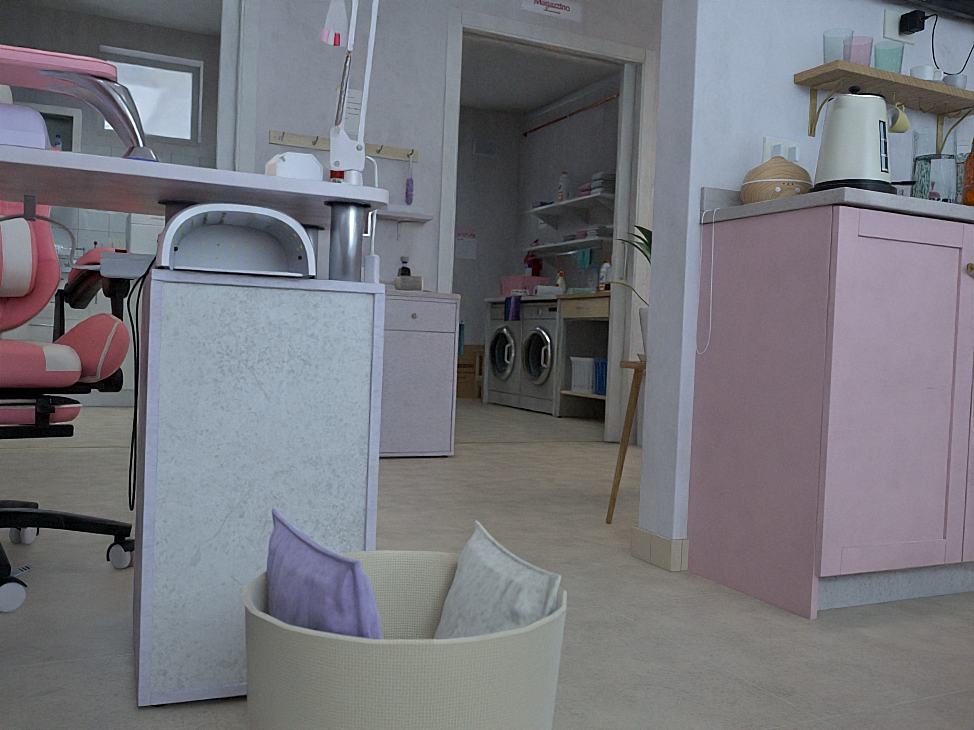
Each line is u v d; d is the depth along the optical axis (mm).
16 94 6064
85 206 1561
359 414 1368
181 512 1273
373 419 1368
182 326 1264
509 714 827
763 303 1989
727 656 1599
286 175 1518
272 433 1318
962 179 2226
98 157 1195
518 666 828
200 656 1291
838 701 1411
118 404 5954
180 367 1265
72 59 1212
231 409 1294
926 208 1876
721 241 2123
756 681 1483
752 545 2000
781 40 2277
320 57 4178
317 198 1359
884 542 1904
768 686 1463
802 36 2306
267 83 4080
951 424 1971
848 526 1857
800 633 1747
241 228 1386
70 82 1269
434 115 4430
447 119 4448
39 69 1209
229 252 1392
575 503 3074
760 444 1986
